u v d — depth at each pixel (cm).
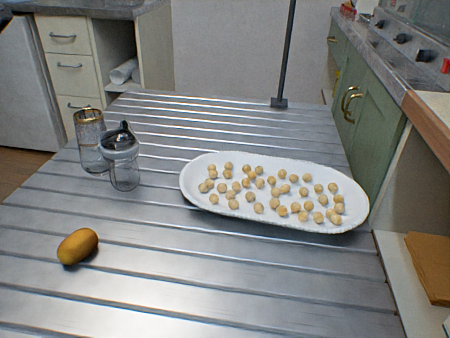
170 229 59.8
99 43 169.0
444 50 71.9
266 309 46.9
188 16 202.5
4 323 44.1
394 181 81.1
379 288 50.4
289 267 54.0
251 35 202.5
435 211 84.0
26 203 64.4
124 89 178.4
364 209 61.2
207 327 44.4
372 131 95.2
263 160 75.6
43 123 195.2
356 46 116.8
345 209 64.8
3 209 62.7
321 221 60.2
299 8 189.2
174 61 220.8
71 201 65.4
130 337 42.8
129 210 63.8
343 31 142.8
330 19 189.6
